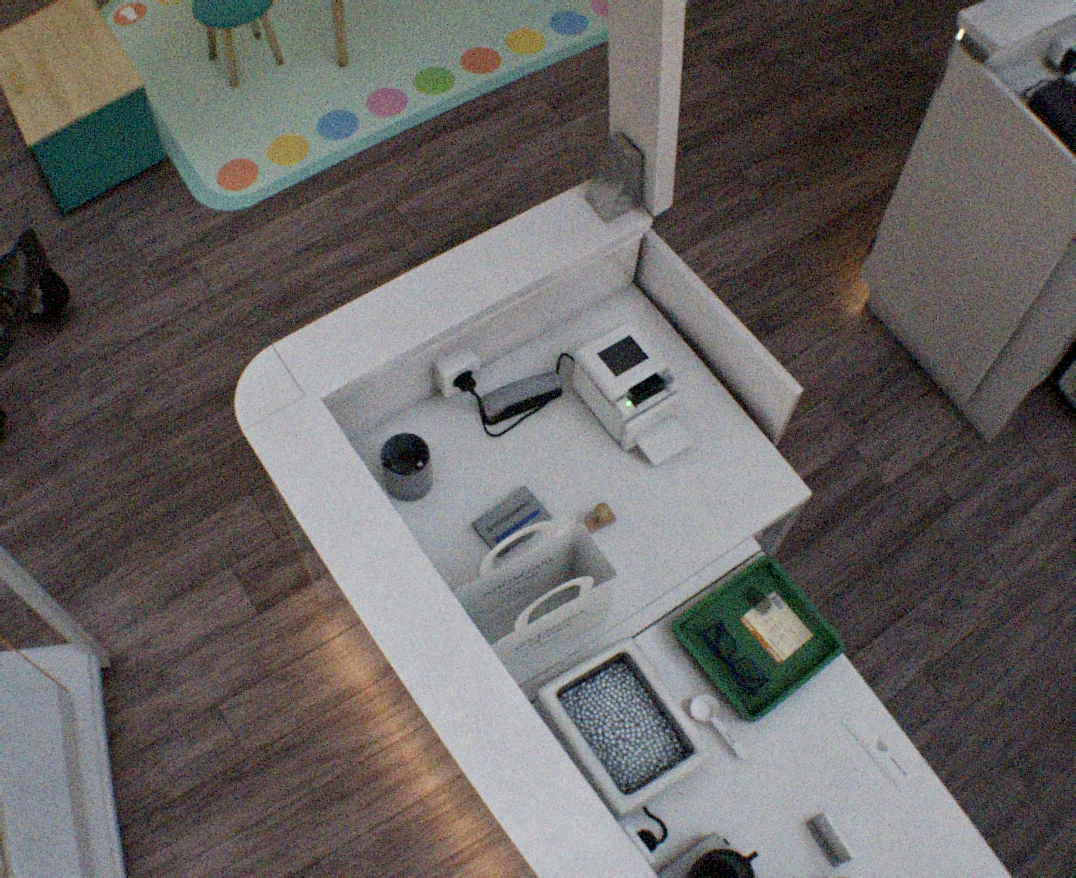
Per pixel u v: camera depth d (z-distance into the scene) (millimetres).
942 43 3768
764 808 1663
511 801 1460
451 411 1977
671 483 1921
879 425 3009
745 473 1933
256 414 1723
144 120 3190
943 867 1607
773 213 3341
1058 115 2212
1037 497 2915
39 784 2253
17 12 3791
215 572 2775
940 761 2572
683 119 3511
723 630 1783
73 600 2723
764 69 3639
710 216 3326
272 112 3496
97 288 3170
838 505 2896
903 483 2929
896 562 2822
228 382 3029
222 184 3353
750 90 3587
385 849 2467
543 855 1425
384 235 3267
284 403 1733
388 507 1656
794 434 2991
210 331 3104
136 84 3055
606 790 1567
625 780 1606
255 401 1733
